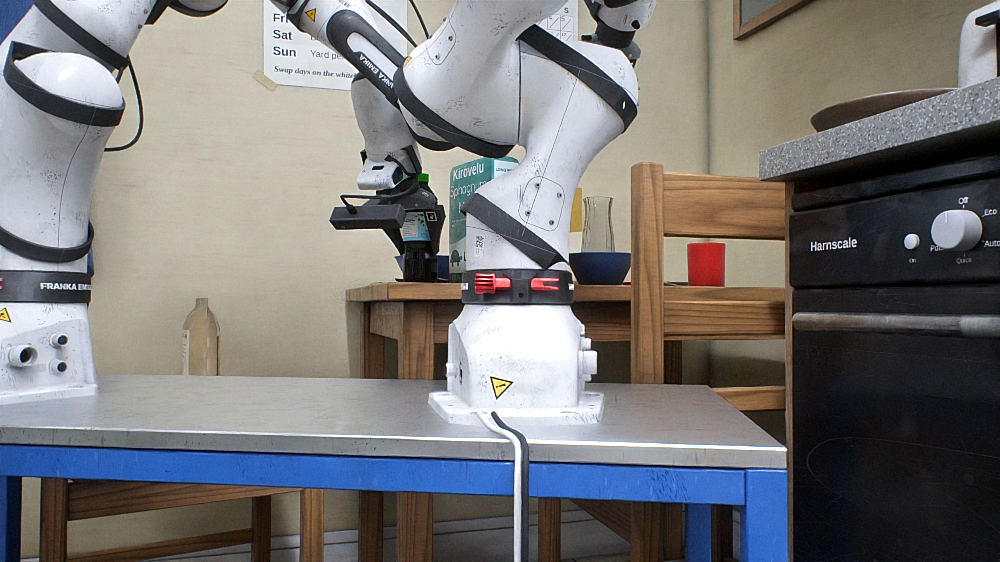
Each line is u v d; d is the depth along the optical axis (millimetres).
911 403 782
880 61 1603
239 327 1805
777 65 1928
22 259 821
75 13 874
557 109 745
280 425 634
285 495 1830
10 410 716
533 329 693
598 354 2099
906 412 788
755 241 2006
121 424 636
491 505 1992
